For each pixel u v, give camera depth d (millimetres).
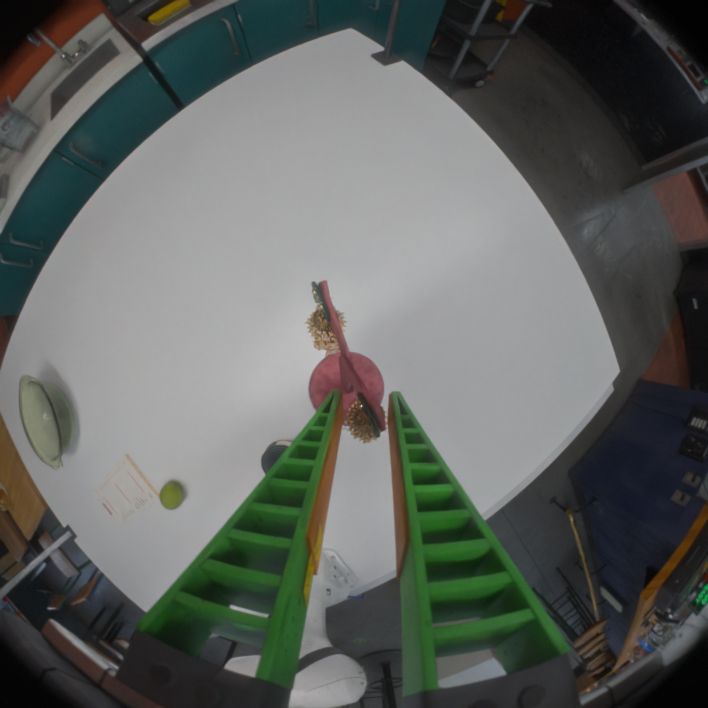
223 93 458
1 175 245
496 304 533
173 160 471
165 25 247
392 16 308
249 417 531
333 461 90
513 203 515
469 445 556
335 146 490
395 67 470
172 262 496
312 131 484
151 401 518
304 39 565
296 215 501
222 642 1476
